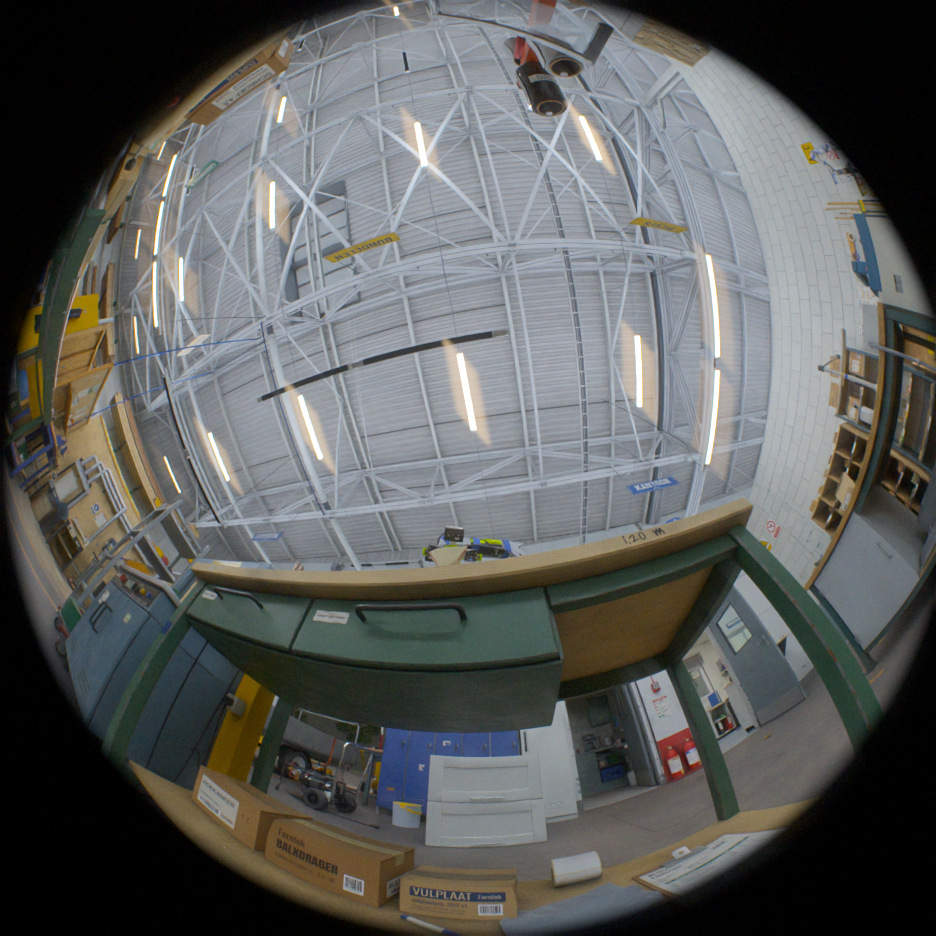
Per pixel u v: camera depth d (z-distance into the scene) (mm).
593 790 1954
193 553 1446
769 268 1756
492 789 900
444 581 420
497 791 884
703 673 3506
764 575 280
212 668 479
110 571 1397
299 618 395
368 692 371
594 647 543
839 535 547
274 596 446
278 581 442
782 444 2558
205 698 369
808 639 138
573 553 422
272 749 370
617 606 469
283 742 1499
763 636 1515
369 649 340
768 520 2937
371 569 9118
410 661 320
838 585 482
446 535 882
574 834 489
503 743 1803
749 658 1625
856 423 930
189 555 1467
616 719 2945
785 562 2418
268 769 292
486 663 309
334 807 783
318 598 453
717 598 414
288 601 435
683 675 506
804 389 1915
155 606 357
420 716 436
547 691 357
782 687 913
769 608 2290
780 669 1067
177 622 319
